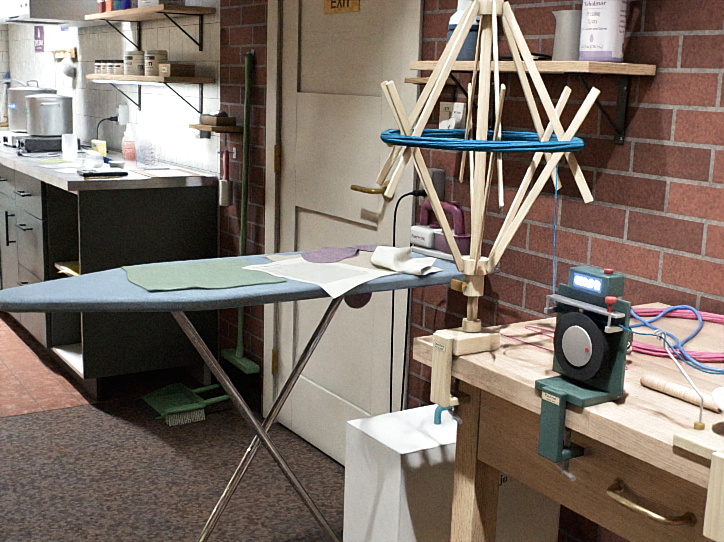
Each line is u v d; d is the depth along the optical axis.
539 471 1.532
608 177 2.137
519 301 2.425
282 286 1.991
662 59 1.983
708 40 1.883
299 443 3.474
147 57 4.013
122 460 3.267
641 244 2.072
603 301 1.372
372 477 2.009
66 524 2.789
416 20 2.674
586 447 1.438
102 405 3.802
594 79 2.148
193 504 2.950
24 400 3.824
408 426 2.062
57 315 4.168
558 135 1.513
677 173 1.975
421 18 2.666
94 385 3.855
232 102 3.772
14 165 4.351
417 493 1.952
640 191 2.062
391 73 2.829
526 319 2.408
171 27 4.250
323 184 3.222
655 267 2.044
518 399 1.471
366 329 3.084
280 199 3.495
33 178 4.147
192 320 4.005
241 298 1.917
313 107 3.237
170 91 4.319
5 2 4.988
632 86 2.057
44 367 4.260
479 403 1.652
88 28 5.282
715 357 1.590
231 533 2.770
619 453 1.382
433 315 2.745
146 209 3.807
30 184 4.202
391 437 1.995
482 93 1.550
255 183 3.655
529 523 2.150
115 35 4.903
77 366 3.908
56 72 5.904
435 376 1.622
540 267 2.349
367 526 2.042
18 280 4.557
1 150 4.852
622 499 1.327
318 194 3.256
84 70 5.405
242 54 3.559
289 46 3.345
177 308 1.866
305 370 3.460
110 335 3.823
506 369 1.525
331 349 3.287
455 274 2.206
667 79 1.976
